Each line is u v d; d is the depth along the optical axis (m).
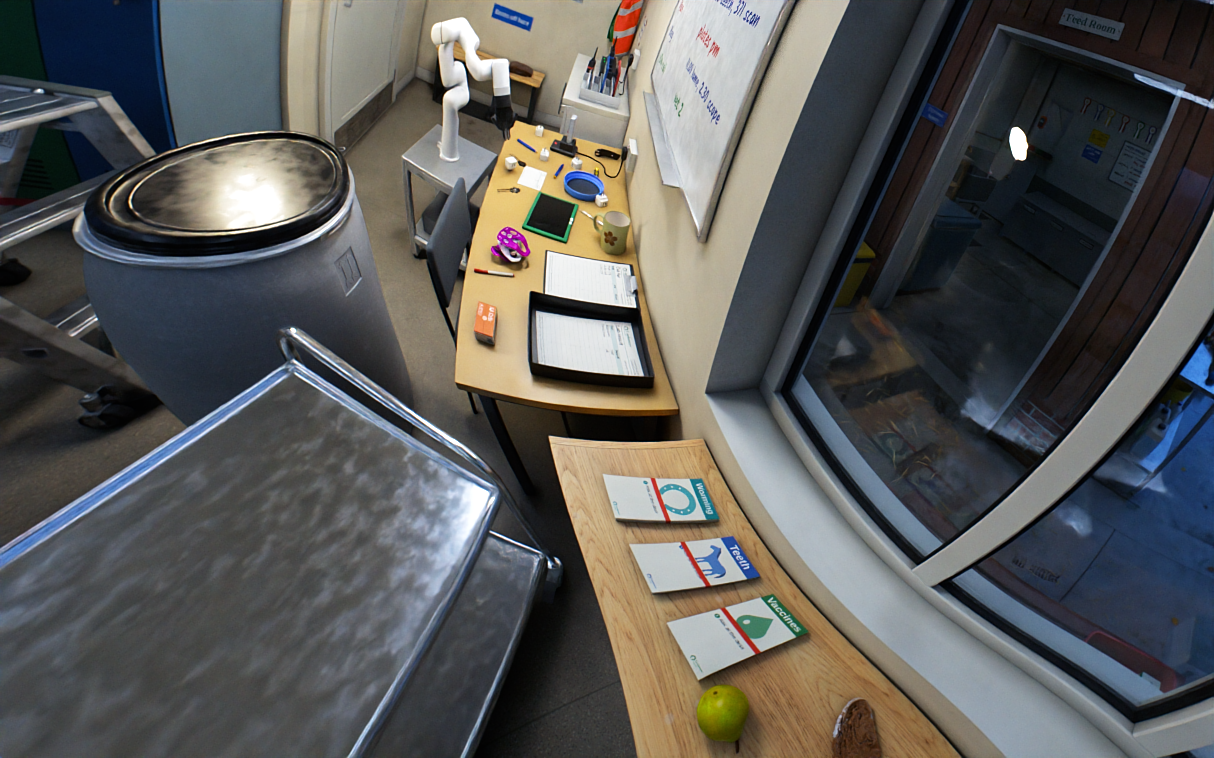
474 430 0.386
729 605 0.219
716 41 0.953
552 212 1.028
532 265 0.782
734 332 0.642
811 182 0.656
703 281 0.715
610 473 0.369
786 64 0.674
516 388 0.413
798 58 0.650
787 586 0.317
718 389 0.653
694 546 0.313
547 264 0.831
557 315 0.704
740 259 0.625
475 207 1.118
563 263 0.885
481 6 1.899
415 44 1.381
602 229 1.077
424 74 1.548
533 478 0.434
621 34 2.417
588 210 1.192
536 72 2.396
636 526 0.290
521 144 1.212
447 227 0.554
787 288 0.694
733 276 0.630
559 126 2.672
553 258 0.870
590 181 1.345
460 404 0.415
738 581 0.281
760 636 0.172
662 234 0.970
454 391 0.432
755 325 0.670
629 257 1.124
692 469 0.504
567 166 1.330
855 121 0.675
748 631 0.173
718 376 0.644
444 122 0.879
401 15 1.018
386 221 0.596
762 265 0.641
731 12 0.931
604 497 0.305
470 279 0.537
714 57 0.929
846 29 0.606
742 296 0.632
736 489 0.496
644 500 0.353
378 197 0.610
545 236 0.920
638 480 0.389
